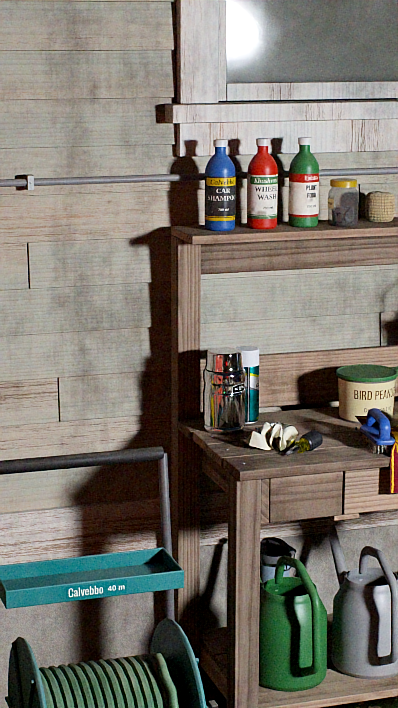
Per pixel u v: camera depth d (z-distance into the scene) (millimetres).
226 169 3617
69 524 3845
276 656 3606
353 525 4107
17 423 3761
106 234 3727
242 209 3830
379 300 4004
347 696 3606
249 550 3426
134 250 3766
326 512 3479
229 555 3463
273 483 3420
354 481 3482
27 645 3008
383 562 3631
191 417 3794
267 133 3780
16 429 3773
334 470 3428
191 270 3709
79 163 3673
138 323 3804
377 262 3902
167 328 3841
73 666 3076
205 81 3696
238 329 3902
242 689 3499
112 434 3853
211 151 3744
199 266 3713
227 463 3431
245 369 3711
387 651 3677
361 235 3706
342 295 3969
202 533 3969
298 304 3933
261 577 3911
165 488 3281
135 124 3694
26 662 3002
